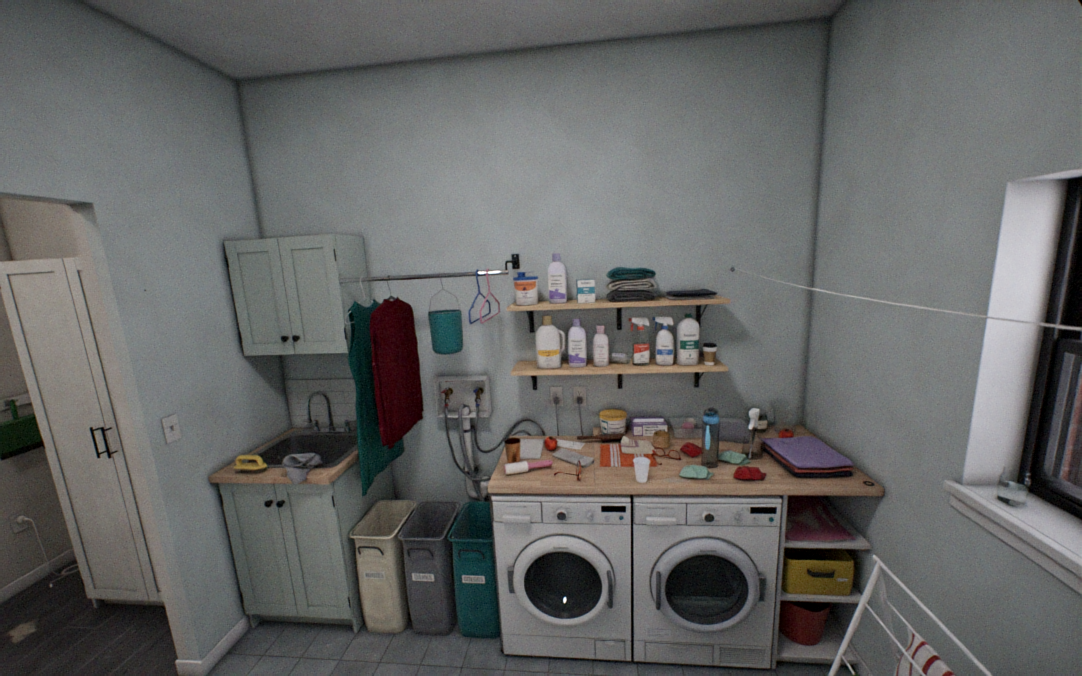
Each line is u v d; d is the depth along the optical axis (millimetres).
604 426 2334
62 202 1596
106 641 2267
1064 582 1052
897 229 1590
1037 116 1088
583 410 2474
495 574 2014
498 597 2028
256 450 2371
